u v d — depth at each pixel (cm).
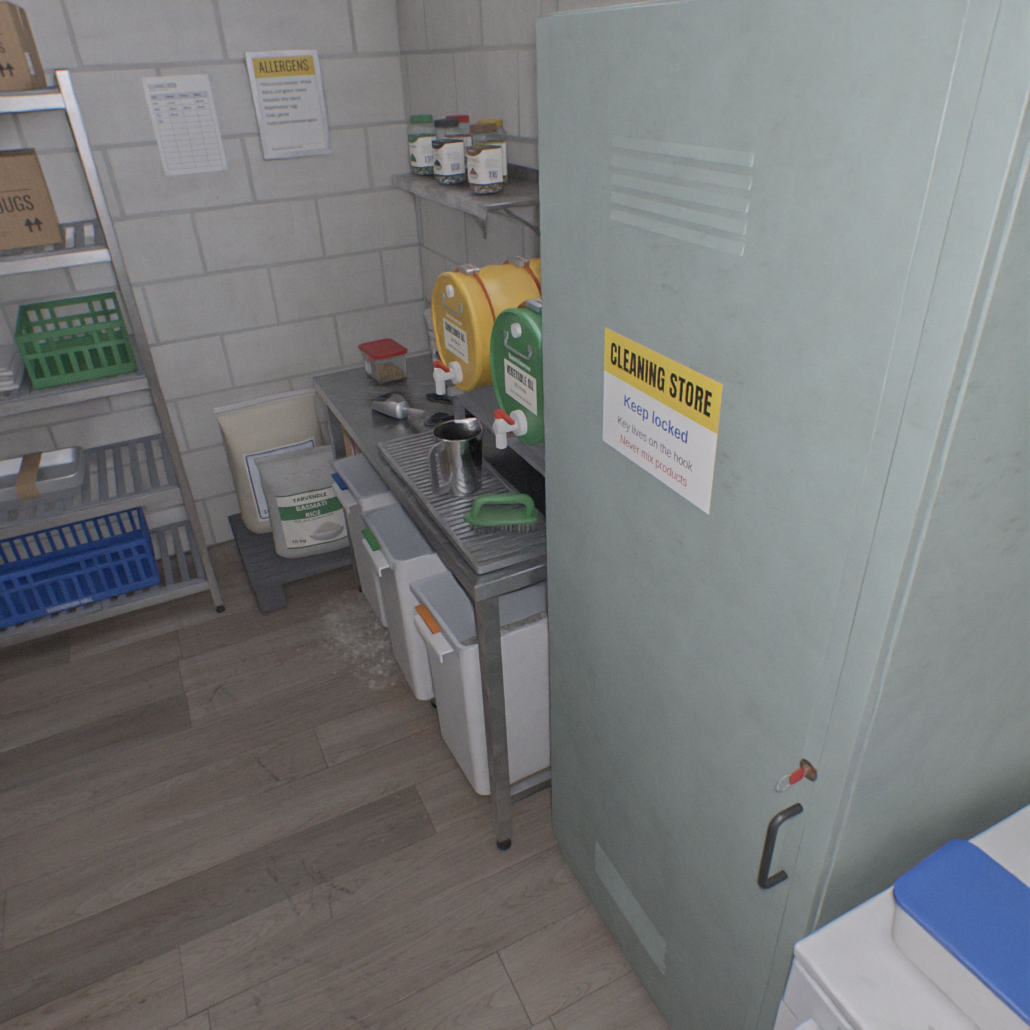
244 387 313.0
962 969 84.5
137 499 263.0
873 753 90.0
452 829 209.2
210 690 259.5
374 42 277.9
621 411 113.8
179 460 263.0
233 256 289.1
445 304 188.1
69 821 216.8
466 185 220.6
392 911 190.0
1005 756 109.1
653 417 106.6
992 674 94.7
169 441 258.7
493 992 172.7
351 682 260.0
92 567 271.9
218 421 294.6
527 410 160.8
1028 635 94.1
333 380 257.1
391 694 254.0
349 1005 171.6
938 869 92.3
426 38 259.4
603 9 96.4
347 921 188.3
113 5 241.7
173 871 202.0
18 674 270.6
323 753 234.0
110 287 276.2
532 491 187.3
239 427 295.5
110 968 181.0
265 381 315.6
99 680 266.2
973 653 89.7
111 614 277.5
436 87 262.0
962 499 73.7
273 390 318.6
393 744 235.8
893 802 99.0
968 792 109.0
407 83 284.2
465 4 228.2
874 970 91.5
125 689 261.8
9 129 244.2
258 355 309.6
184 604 301.4
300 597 302.1
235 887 197.3
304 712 249.0
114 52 247.0
